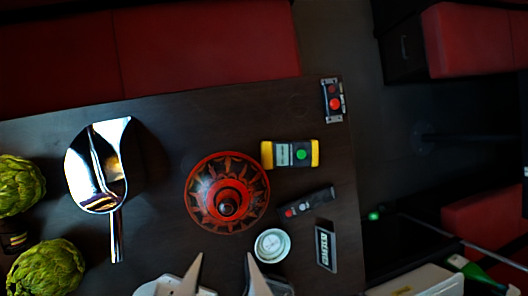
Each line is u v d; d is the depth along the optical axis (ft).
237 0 2.234
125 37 2.001
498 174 4.740
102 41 1.957
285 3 2.355
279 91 1.439
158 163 1.297
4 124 1.085
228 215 0.912
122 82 2.031
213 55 2.200
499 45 3.197
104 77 1.981
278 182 1.475
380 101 4.406
